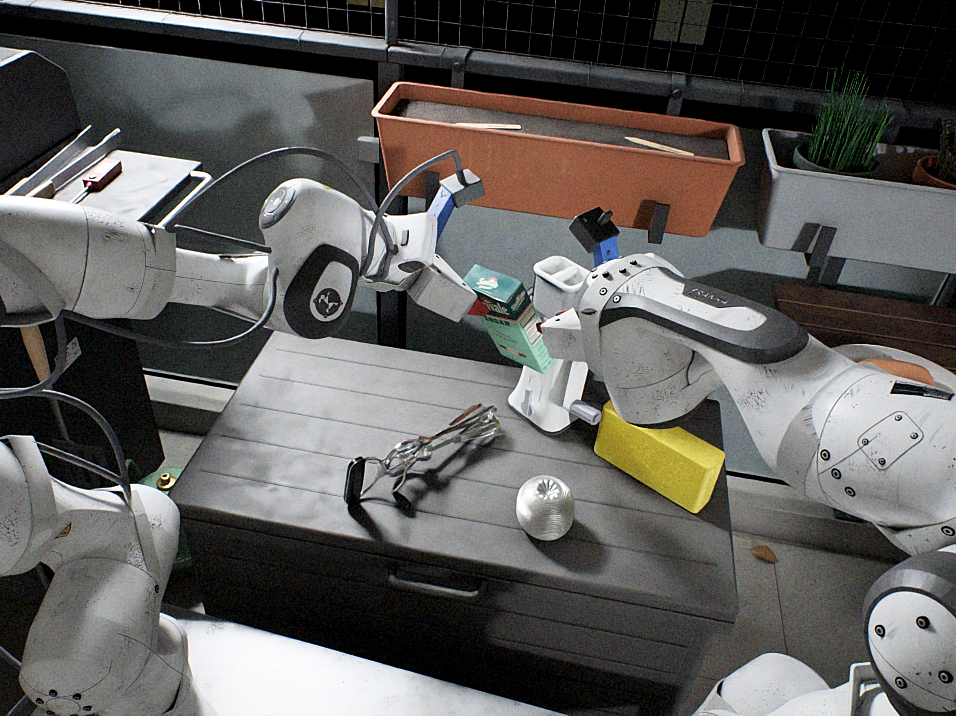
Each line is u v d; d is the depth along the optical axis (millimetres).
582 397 1437
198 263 928
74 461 809
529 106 1392
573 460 1310
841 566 1876
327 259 899
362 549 1167
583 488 1263
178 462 2006
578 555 1158
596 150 1259
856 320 1383
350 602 1278
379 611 1279
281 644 1168
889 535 575
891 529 560
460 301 1030
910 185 1200
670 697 1281
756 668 772
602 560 1154
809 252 1316
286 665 1143
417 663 1352
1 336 1275
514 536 1179
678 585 1128
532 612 1206
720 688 770
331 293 909
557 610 1191
